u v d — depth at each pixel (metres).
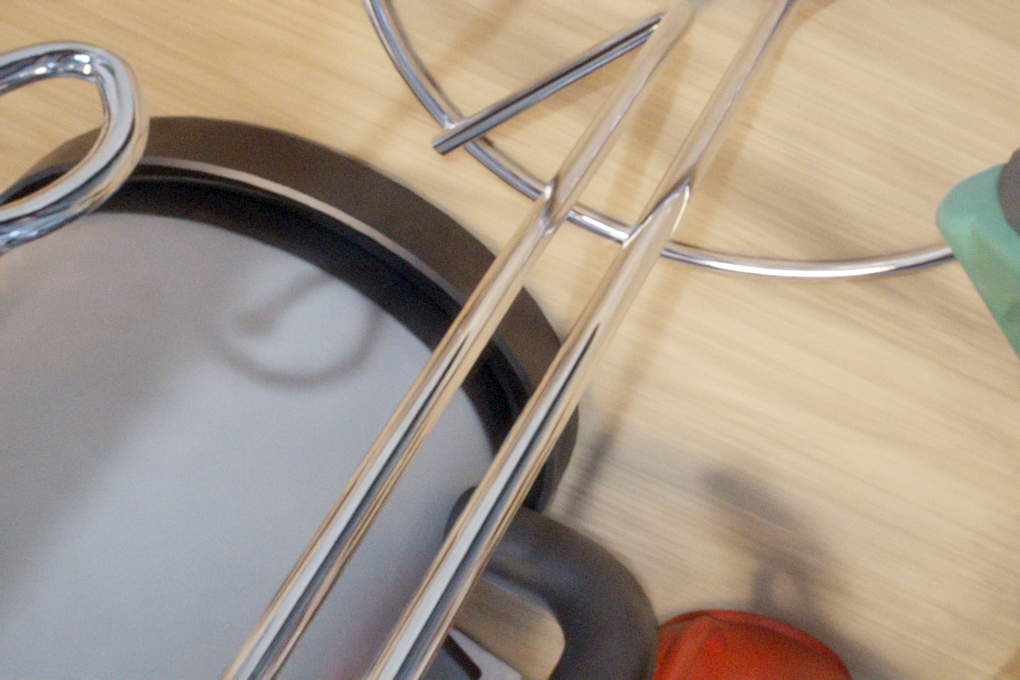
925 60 0.322
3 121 0.434
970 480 0.406
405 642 0.182
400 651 0.181
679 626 0.473
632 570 0.485
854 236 0.362
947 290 0.364
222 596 0.335
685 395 0.420
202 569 0.334
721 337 0.400
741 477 0.436
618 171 0.372
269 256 0.382
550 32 0.350
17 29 0.406
